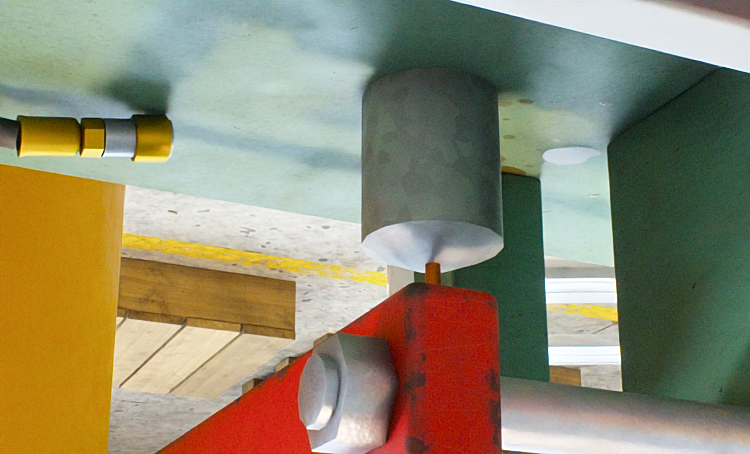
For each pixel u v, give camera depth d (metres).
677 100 0.720
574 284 1.703
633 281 0.731
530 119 0.750
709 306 0.671
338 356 0.405
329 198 0.851
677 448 0.449
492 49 0.678
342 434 0.399
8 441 1.063
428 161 0.678
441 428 0.395
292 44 0.673
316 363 0.409
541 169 0.812
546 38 0.668
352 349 0.406
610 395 0.445
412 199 0.672
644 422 0.443
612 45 0.675
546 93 0.722
